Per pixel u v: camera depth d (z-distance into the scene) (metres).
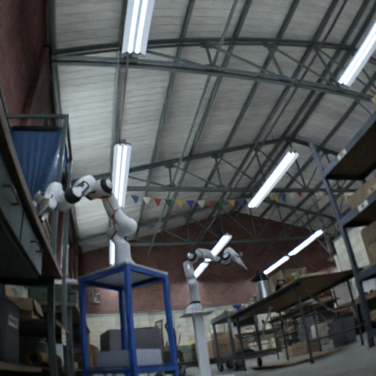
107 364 1.695
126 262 1.824
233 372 3.551
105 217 11.914
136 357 1.557
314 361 2.399
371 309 5.829
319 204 15.354
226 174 12.838
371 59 8.303
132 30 3.816
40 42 4.624
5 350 1.321
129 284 1.766
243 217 16.918
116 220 2.186
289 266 15.896
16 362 1.453
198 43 6.435
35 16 4.000
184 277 14.457
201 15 6.007
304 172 13.563
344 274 2.649
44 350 3.166
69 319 2.757
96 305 12.886
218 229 16.206
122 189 7.110
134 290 13.633
